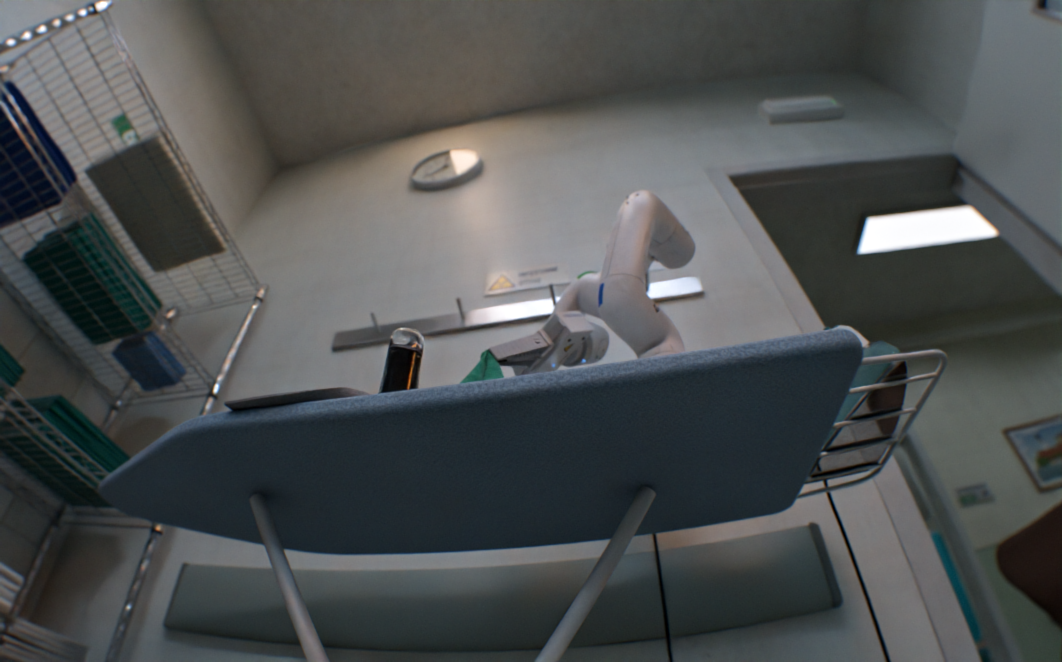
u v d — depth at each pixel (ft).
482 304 4.576
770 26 6.535
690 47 6.906
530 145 6.722
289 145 8.197
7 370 2.637
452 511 2.184
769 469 1.941
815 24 6.411
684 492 2.059
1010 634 5.668
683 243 2.872
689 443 1.792
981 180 4.435
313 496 2.143
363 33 6.906
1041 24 2.947
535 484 1.999
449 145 7.328
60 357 3.933
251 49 6.984
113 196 4.353
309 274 5.641
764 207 5.447
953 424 8.547
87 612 3.077
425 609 2.692
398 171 7.069
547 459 1.865
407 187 6.618
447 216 5.820
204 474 2.070
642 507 1.942
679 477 1.967
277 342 4.884
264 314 5.295
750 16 6.468
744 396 1.599
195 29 6.208
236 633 2.771
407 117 7.892
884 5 5.696
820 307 10.499
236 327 5.256
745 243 4.383
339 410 1.728
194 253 4.893
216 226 4.546
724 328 3.750
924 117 5.412
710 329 3.777
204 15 6.407
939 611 1.984
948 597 2.011
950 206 8.266
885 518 2.440
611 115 6.940
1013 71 3.442
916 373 9.631
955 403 8.839
